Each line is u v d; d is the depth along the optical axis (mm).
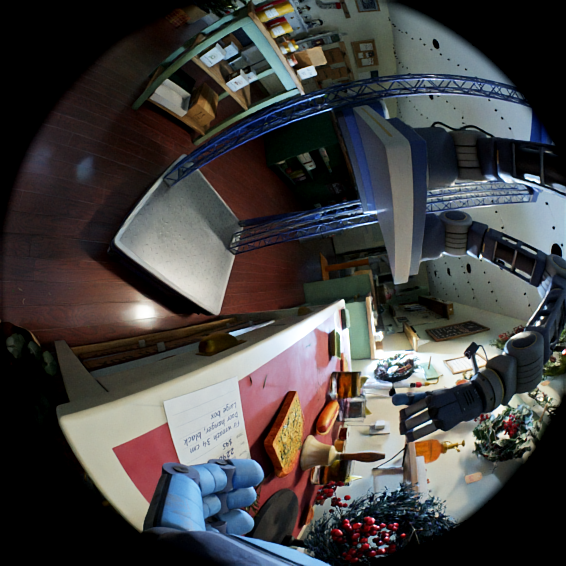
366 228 5099
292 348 343
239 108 1705
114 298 609
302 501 257
